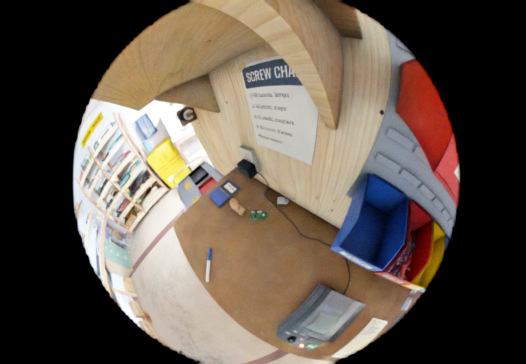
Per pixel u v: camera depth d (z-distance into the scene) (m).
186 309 0.553
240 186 0.546
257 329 0.147
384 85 0.058
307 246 0.329
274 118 0.243
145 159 1.494
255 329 0.147
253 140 0.365
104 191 0.591
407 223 0.082
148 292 0.519
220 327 0.456
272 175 0.435
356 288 0.182
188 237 0.396
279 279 0.272
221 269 0.307
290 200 0.457
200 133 0.754
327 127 0.162
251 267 0.309
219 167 1.012
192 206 0.505
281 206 0.446
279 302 0.218
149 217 1.555
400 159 0.096
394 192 0.122
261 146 0.358
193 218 0.459
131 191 1.358
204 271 0.300
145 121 1.190
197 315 0.527
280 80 0.163
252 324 0.163
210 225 0.428
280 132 0.262
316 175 0.276
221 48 0.090
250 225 0.411
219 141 0.582
